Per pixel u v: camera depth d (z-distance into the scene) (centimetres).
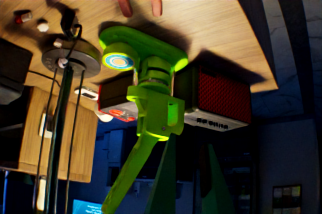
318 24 141.1
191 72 63.6
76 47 55.2
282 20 145.0
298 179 286.8
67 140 94.2
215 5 43.3
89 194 483.4
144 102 54.1
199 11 45.3
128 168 47.6
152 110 53.6
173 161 11.5
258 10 65.9
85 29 52.5
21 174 103.7
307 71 202.3
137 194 398.9
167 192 9.7
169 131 54.8
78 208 480.2
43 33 53.8
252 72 66.2
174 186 10.1
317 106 279.2
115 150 423.9
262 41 59.1
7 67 55.2
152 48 55.6
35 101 84.3
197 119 64.7
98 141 515.9
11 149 111.7
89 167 101.5
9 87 55.2
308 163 285.8
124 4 42.1
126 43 53.1
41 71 73.1
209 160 12.5
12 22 49.0
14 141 111.9
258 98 270.4
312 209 262.1
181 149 353.3
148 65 55.5
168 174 10.6
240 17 45.7
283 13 138.6
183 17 47.4
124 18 48.6
